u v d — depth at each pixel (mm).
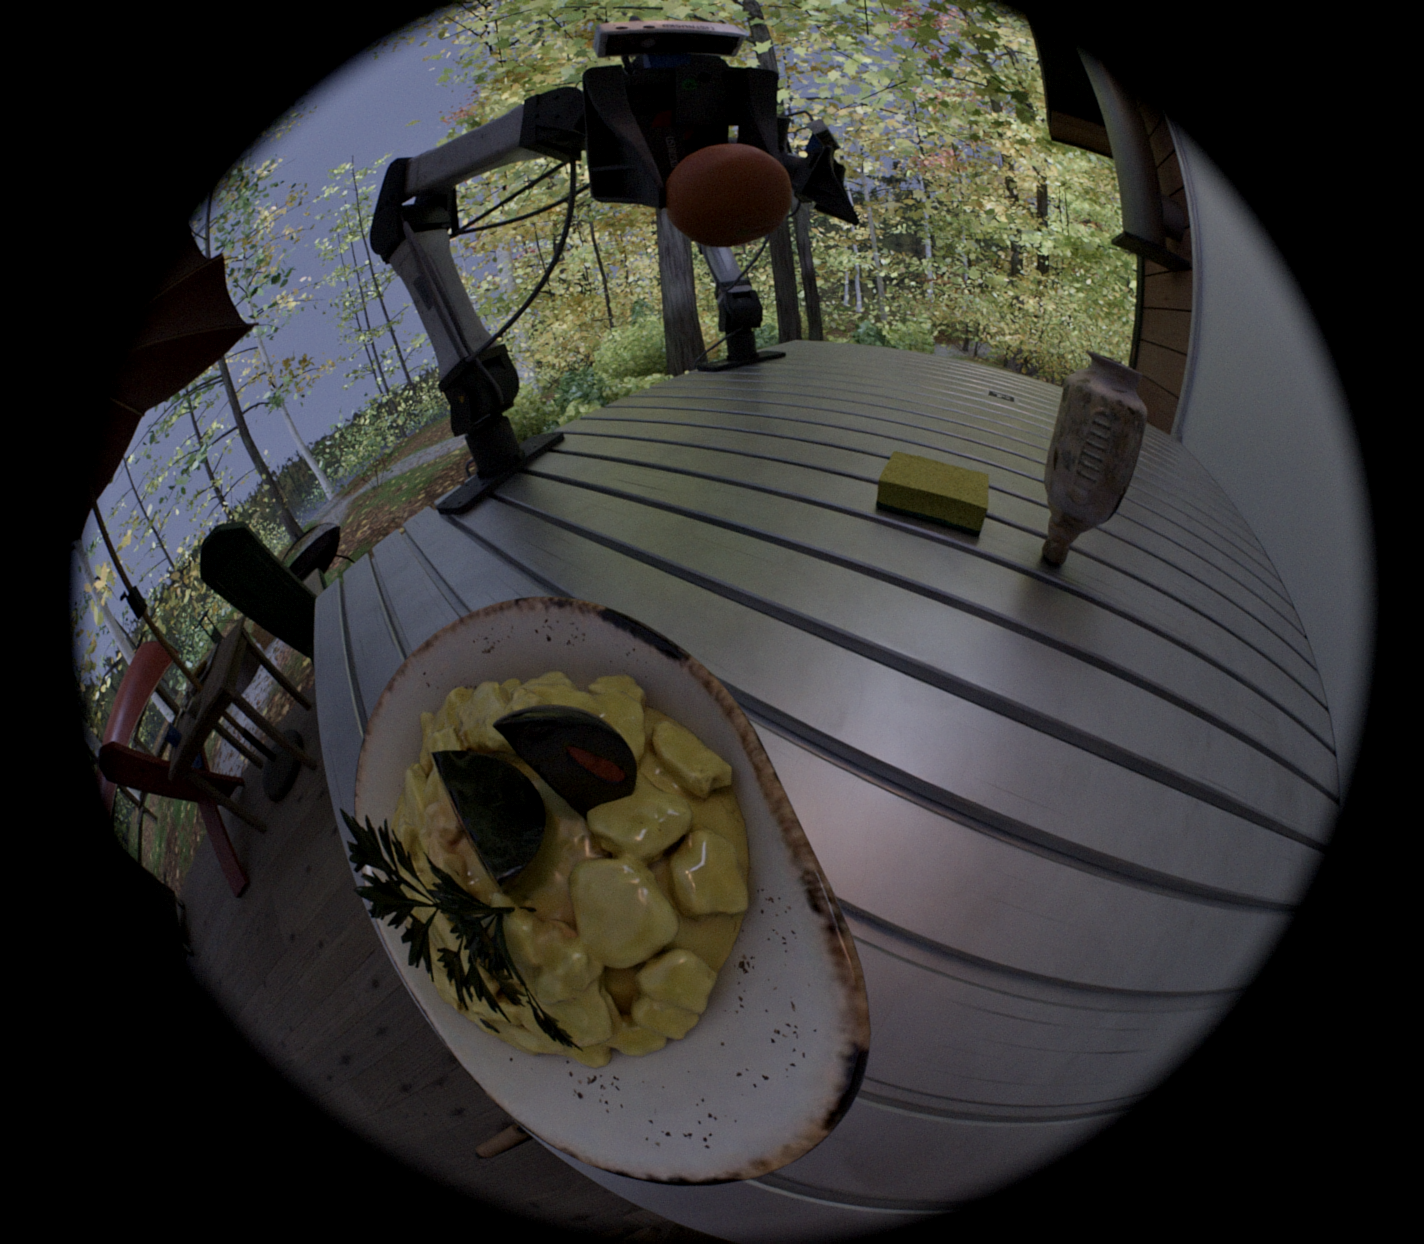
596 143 105
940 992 67
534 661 127
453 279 262
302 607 950
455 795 62
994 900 86
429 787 76
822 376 580
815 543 242
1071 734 126
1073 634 159
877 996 73
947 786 124
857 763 148
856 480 296
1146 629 152
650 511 297
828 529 251
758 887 74
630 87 77
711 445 383
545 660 128
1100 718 122
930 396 478
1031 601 181
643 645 122
